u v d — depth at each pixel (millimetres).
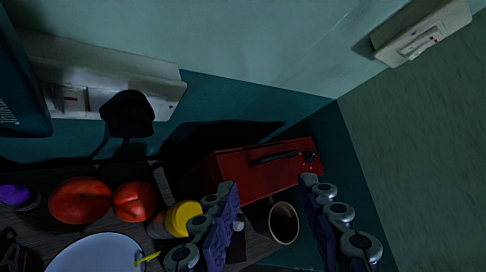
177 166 509
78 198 324
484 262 322
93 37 174
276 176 372
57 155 362
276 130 578
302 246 603
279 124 534
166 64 217
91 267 267
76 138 323
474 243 327
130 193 367
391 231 413
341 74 359
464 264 339
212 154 316
